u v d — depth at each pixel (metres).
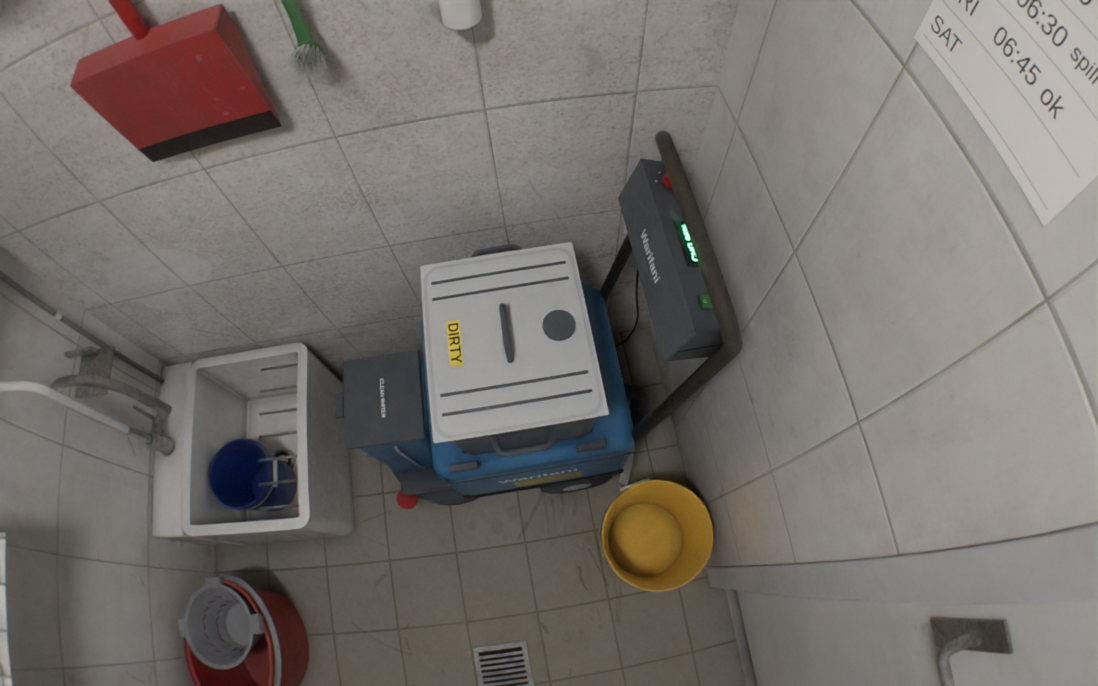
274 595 1.307
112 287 0.991
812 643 0.925
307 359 1.359
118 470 1.064
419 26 0.670
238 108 0.660
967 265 0.404
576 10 0.697
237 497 1.361
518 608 1.384
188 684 1.062
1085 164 0.263
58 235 0.799
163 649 1.022
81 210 0.769
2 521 0.654
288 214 0.948
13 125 0.558
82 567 0.846
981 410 0.405
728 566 1.221
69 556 0.817
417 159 0.903
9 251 0.778
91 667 0.757
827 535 0.723
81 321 1.016
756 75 0.725
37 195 0.696
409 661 1.306
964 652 0.491
